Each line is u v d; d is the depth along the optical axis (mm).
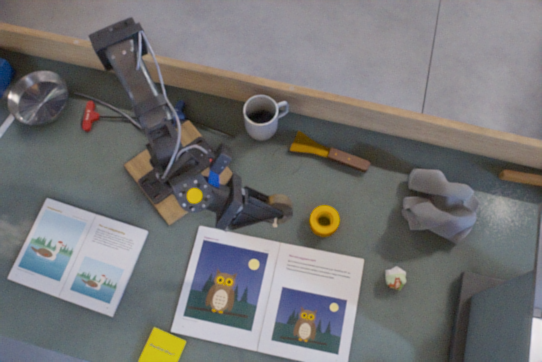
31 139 1265
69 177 1230
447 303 1131
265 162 1246
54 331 1105
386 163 1247
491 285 1115
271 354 1092
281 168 1241
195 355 1090
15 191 1217
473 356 1009
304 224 1192
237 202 944
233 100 1305
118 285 1130
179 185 873
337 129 1278
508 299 908
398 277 1112
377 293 1138
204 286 1136
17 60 1345
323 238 1181
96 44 911
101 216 1189
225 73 1217
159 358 1080
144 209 1203
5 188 1220
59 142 1262
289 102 1249
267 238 1180
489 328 962
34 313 1118
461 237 1154
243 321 1110
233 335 1100
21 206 1204
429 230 1189
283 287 1135
